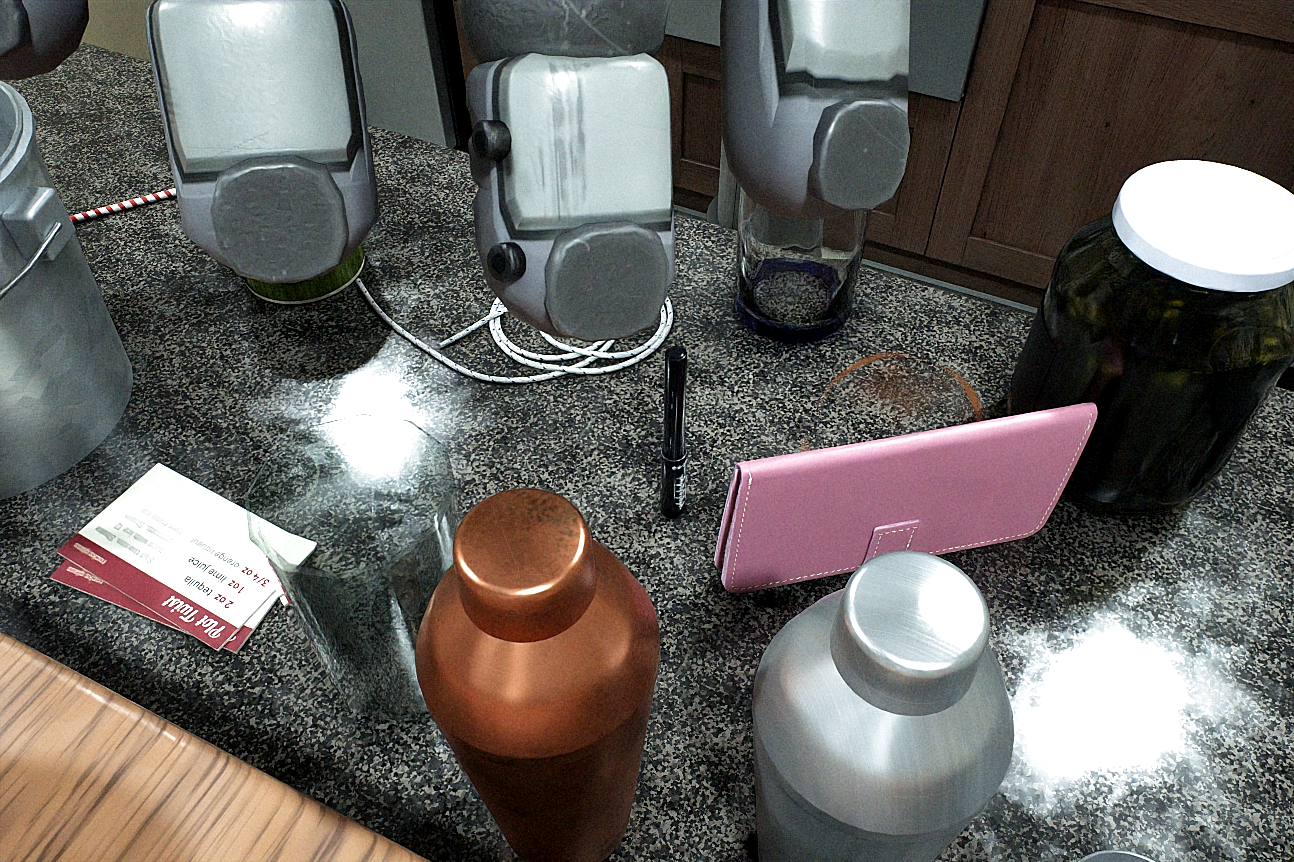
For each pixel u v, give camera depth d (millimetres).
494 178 68
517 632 325
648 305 70
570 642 335
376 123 2383
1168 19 1547
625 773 400
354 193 68
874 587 312
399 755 512
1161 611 563
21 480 617
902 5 76
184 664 546
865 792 321
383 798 497
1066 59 1653
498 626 325
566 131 65
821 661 330
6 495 619
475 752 351
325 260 68
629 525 604
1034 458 541
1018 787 498
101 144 872
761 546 531
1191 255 486
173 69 63
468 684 337
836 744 321
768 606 567
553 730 340
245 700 532
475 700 338
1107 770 504
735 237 782
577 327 69
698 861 477
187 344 709
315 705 530
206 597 568
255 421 661
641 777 503
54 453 621
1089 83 1663
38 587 579
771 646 365
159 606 564
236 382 684
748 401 669
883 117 75
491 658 334
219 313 730
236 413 666
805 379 682
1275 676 536
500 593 313
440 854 480
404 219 800
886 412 662
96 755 349
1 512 614
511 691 333
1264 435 647
